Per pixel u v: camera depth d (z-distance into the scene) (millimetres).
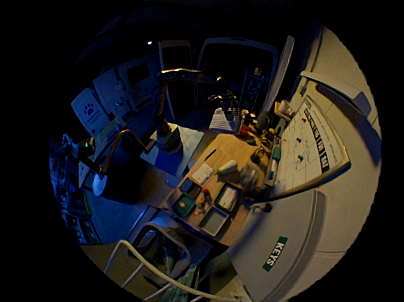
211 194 570
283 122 750
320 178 142
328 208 77
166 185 1369
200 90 2358
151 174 1439
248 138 866
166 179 1414
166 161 729
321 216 76
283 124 732
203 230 409
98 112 1196
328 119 151
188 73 315
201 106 2706
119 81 1227
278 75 586
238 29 1201
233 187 597
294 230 98
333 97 119
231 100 395
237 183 621
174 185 1374
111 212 810
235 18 713
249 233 245
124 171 1371
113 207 889
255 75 1561
